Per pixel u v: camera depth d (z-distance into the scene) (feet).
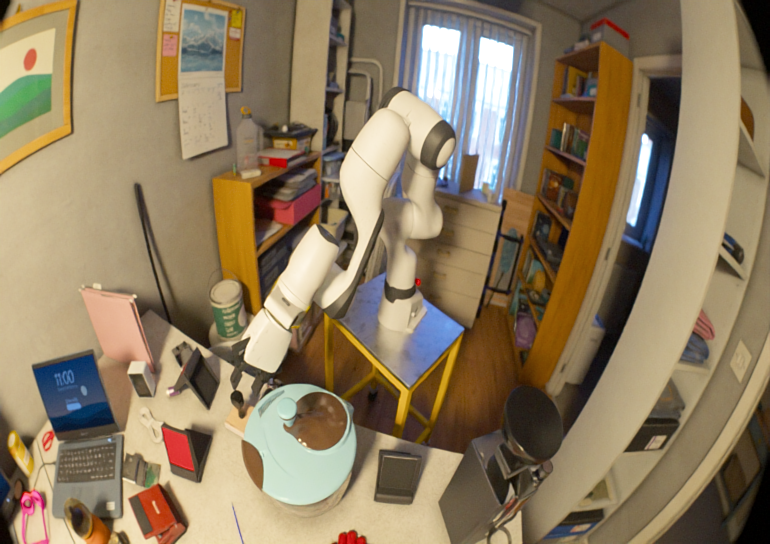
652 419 1.585
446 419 5.180
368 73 7.108
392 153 1.777
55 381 0.991
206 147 3.497
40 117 0.766
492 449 1.343
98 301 1.737
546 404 1.203
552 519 2.512
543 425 1.108
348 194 1.871
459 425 5.070
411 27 6.950
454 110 7.627
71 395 1.116
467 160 6.190
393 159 1.805
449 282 7.116
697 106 0.874
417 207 2.768
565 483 2.554
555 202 6.128
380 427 4.940
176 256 3.397
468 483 1.376
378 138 1.732
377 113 1.767
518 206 7.221
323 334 6.776
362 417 5.076
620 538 1.765
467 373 6.220
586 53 3.719
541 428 1.096
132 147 2.235
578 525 2.401
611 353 6.863
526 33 5.712
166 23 2.097
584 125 5.093
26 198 0.792
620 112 3.250
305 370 5.799
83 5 0.810
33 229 0.944
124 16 1.449
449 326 3.483
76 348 1.628
